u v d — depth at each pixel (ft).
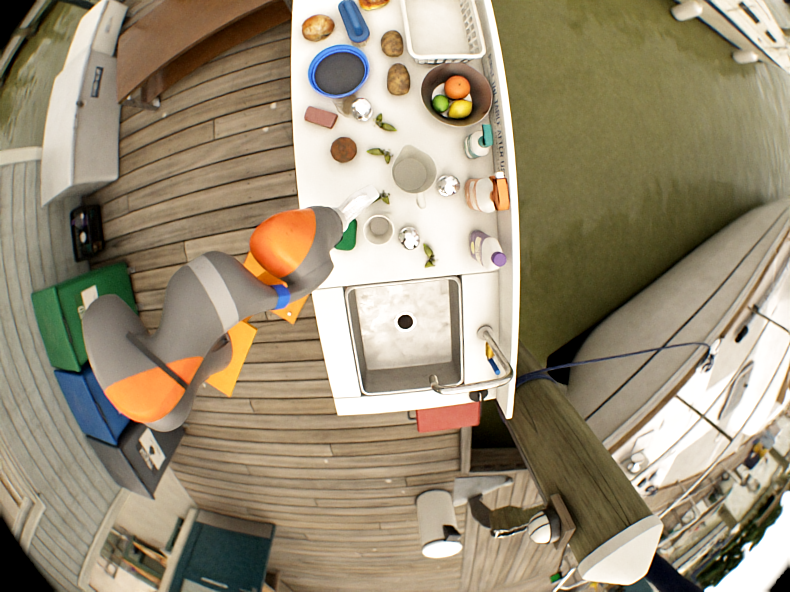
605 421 5.798
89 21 2.223
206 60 4.343
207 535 7.131
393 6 2.511
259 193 5.727
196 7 3.205
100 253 5.615
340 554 9.133
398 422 7.303
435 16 2.563
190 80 4.842
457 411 4.981
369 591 10.545
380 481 7.873
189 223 5.732
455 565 9.882
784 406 6.169
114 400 0.987
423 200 3.120
